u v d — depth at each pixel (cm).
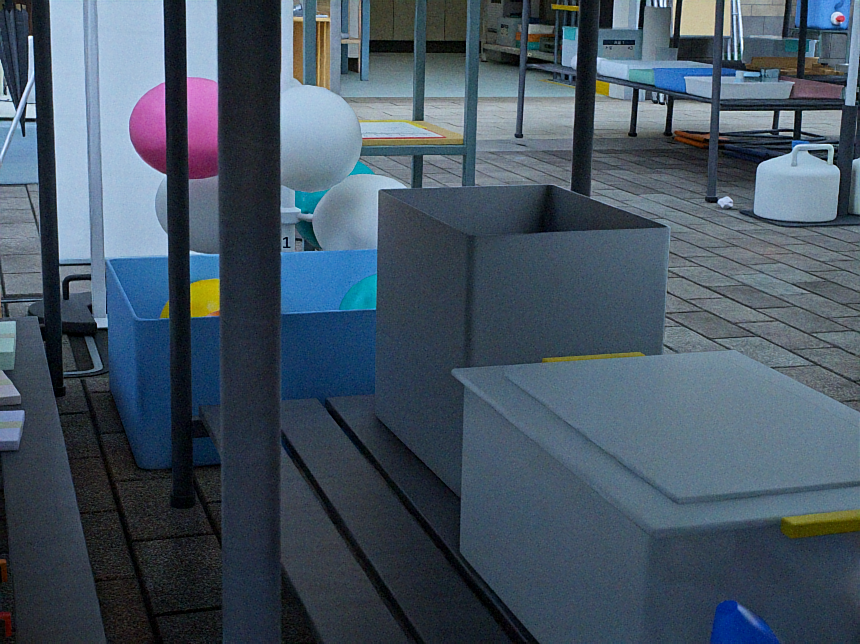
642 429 112.8
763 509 98.1
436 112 649.2
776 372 131.7
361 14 802.1
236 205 57.6
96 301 263.9
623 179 459.8
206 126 235.9
